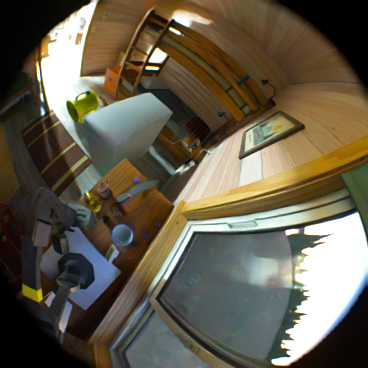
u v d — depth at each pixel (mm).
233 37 747
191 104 2091
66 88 905
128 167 662
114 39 816
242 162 573
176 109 1729
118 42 957
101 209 501
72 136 1023
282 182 256
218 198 468
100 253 416
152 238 626
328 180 143
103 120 598
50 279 173
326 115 193
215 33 786
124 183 622
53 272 205
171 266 461
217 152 1114
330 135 162
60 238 139
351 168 79
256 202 327
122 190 603
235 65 657
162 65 1540
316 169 172
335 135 142
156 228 661
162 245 536
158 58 1477
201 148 1528
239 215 410
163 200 749
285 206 271
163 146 1907
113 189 572
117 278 422
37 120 581
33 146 577
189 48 687
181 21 687
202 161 1310
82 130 1133
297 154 275
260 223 317
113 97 1518
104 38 641
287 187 238
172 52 743
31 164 562
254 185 350
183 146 1319
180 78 1730
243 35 646
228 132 1225
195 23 690
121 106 711
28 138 497
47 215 116
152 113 891
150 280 432
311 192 193
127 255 506
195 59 774
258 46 701
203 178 846
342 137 116
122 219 557
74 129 1049
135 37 577
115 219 533
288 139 361
